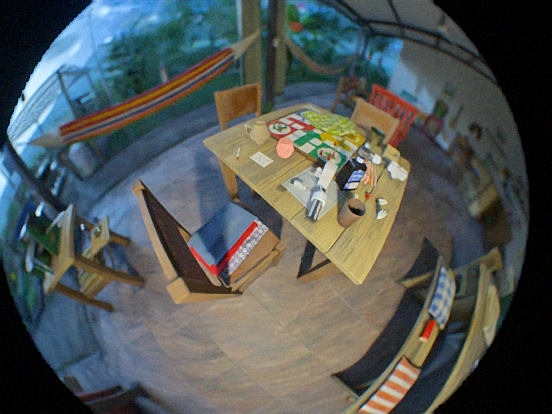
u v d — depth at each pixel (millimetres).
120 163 1818
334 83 4647
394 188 550
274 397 523
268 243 730
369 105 900
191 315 870
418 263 1011
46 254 268
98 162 1939
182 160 1741
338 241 426
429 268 957
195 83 1232
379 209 488
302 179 555
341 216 432
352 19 1528
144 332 727
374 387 265
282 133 713
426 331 343
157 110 1194
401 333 679
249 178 556
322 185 507
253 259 687
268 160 610
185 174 1602
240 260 672
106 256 1028
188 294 237
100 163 1907
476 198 1067
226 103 917
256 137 615
